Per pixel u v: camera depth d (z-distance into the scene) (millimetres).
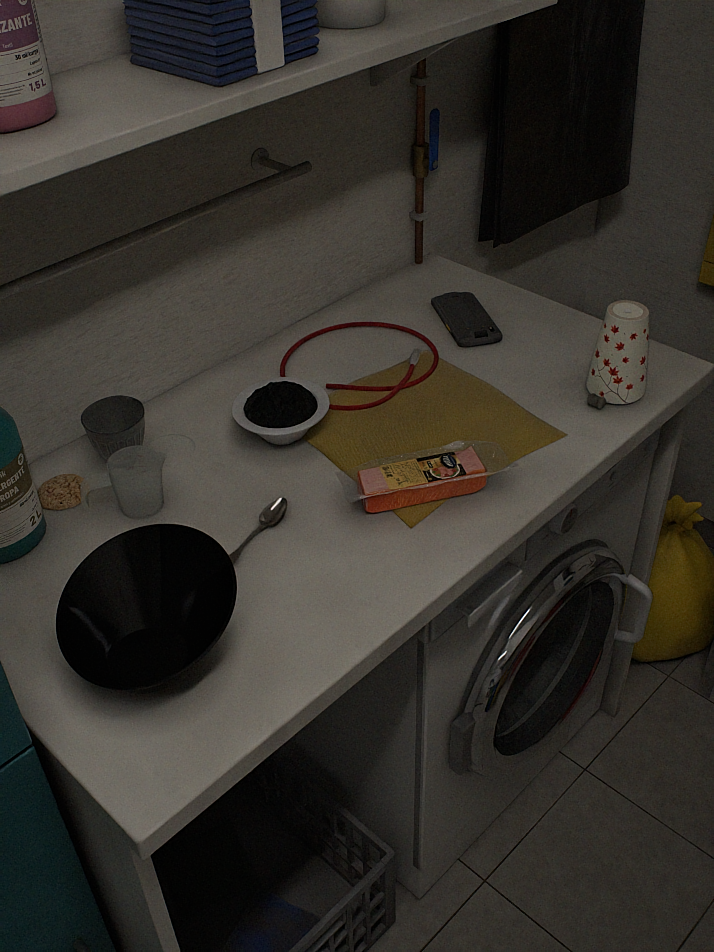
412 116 1668
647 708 2127
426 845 1683
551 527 1453
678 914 1768
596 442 1386
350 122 1567
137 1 1124
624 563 1806
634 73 1930
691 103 1988
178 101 1068
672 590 2065
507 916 1776
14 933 1091
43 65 1000
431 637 1336
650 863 1847
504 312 1677
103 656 1088
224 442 1411
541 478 1327
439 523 1262
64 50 1165
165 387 1522
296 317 1673
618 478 1586
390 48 1223
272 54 1133
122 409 1373
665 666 2215
